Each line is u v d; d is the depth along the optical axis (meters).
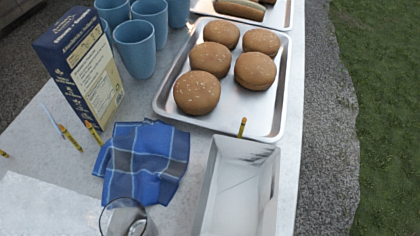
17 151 0.413
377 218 1.214
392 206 1.261
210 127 0.441
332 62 1.984
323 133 1.542
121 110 0.482
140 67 0.491
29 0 2.084
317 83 1.817
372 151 1.464
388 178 1.365
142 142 0.420
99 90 0.398
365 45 2.189
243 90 0.528
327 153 1.454
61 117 0.464
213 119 0.479
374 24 2.451
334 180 1.340
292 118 0.492
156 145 0.415
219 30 0.574
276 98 0.517
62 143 0.430
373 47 2.181
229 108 0.497
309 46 2.094
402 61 2.083
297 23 0.710
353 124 1.599
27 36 2.015
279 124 0.457
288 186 0.405
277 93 0.525
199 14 0.692
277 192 0.323
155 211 0.370
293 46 0.637
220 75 0.531
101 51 0.378
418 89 1.864
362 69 1.965
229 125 0.472
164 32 0.555
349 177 1.360
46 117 0.462
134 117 0.474
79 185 0.385
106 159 0.399
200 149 0.440
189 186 0.398
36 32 2.054
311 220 1.206
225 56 0.523
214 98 0.462
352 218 1.214
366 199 1.283
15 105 1.548
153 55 0.493
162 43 0.579
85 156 0.418
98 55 0.372
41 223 0.343
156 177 0.392
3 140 0.424
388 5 2.769
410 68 2.028
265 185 0.355
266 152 0.372
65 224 0.346
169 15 0.609
